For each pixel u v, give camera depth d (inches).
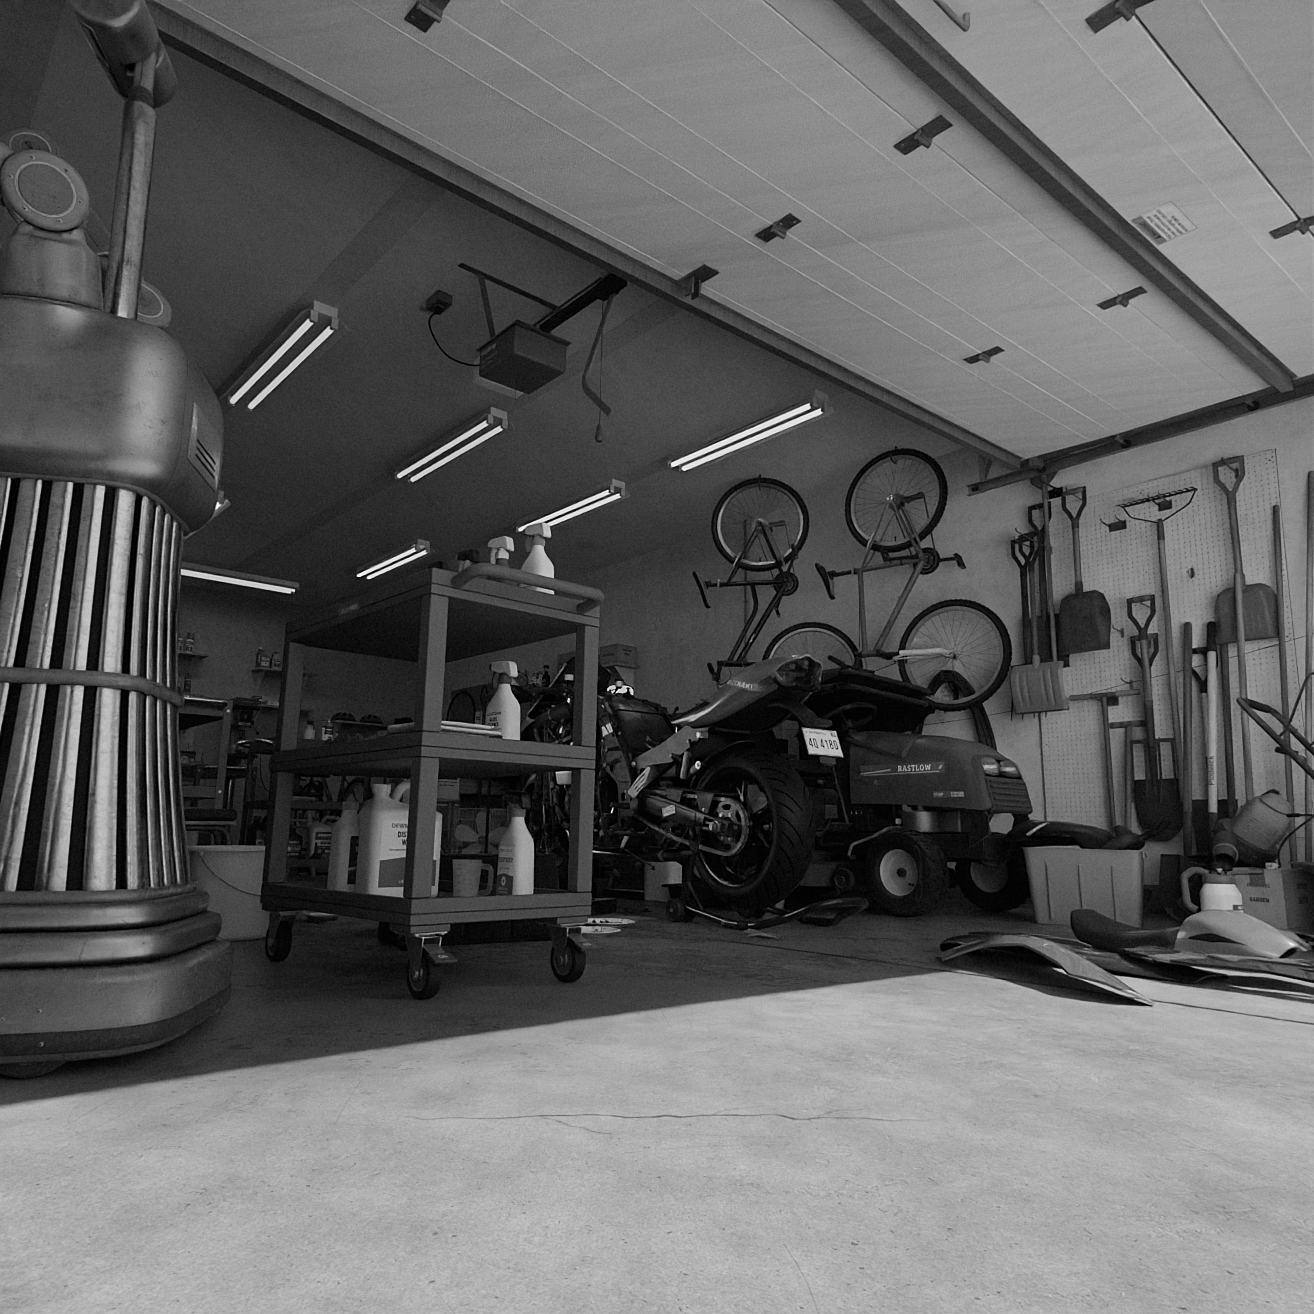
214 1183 35.97
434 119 104.90
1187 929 109.85
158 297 73.67
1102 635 197.23
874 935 131.28
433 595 79.34
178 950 57.18
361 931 121.02
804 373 198.89
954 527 234.40
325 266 165.04
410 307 176.93
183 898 60.24
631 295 171.49
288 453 246.05
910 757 175.04
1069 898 154.92
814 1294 27.83
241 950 105.07
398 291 171.88
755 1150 40.16
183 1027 55.61
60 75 126.27
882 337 147.25
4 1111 45.31
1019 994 83.16
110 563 59.00
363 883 90.63
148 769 59.61
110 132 135.78
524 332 160.34
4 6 116.48
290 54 97.16
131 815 56.93
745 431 220.16
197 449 64.28
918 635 238.20
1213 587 187.48
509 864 86.72
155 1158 38.71
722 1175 37.16
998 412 172.48
